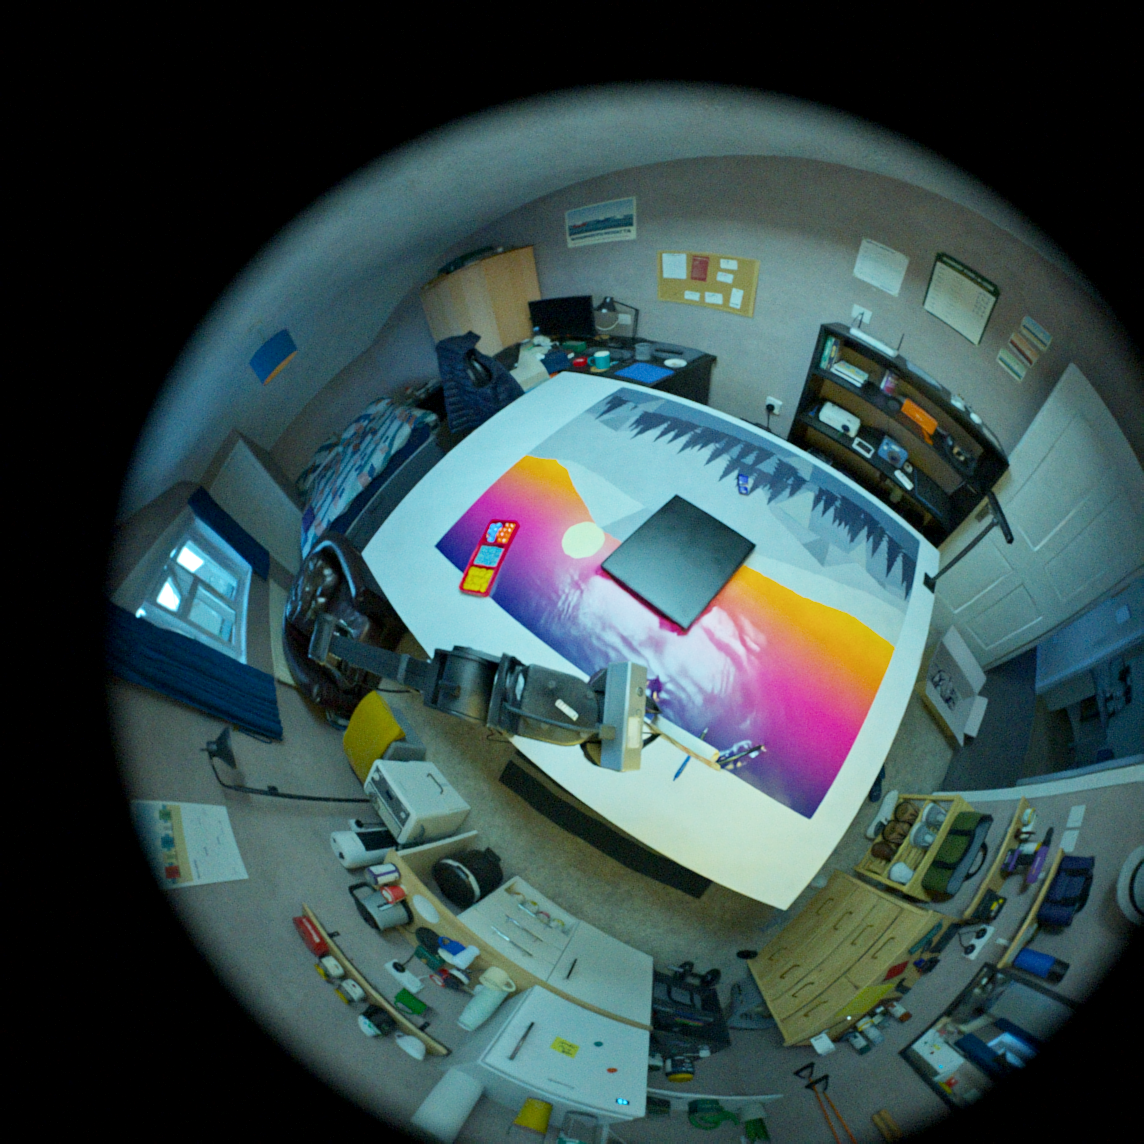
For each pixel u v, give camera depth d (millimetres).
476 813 1355
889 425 1121
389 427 1493
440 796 1182
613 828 1358
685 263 777
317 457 1406
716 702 773
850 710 761
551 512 942
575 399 1157
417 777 1144
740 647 813
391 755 1135
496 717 301
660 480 977
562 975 625
